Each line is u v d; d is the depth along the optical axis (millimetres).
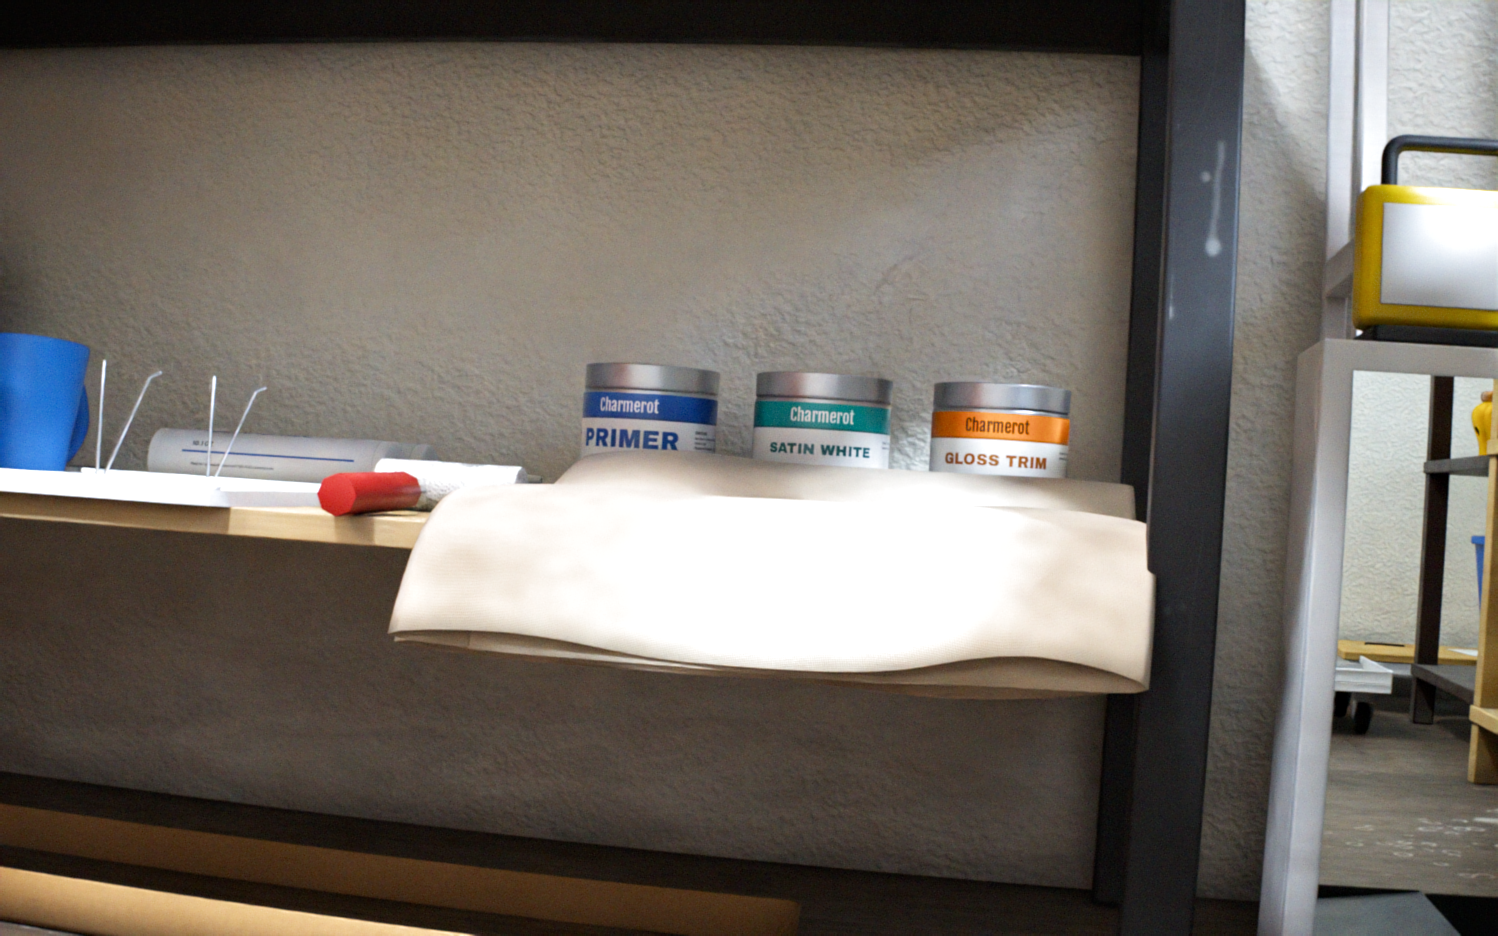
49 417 1357
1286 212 1491
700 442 1395
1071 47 1476
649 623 956
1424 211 1143
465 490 1060
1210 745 1494
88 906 1134
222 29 1607
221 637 1648
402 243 1624
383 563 1622
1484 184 1463
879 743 1542
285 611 1637
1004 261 1531
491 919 1242
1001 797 1523
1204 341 940
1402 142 1163
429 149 1622
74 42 1635
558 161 1601
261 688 1640
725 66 1576
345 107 1637
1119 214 1515
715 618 953
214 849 1316
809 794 1551
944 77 1543
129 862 1327
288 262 1644
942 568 954
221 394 1653
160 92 1671
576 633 951
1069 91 1524
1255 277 1495
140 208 1672
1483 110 1464
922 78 1546
